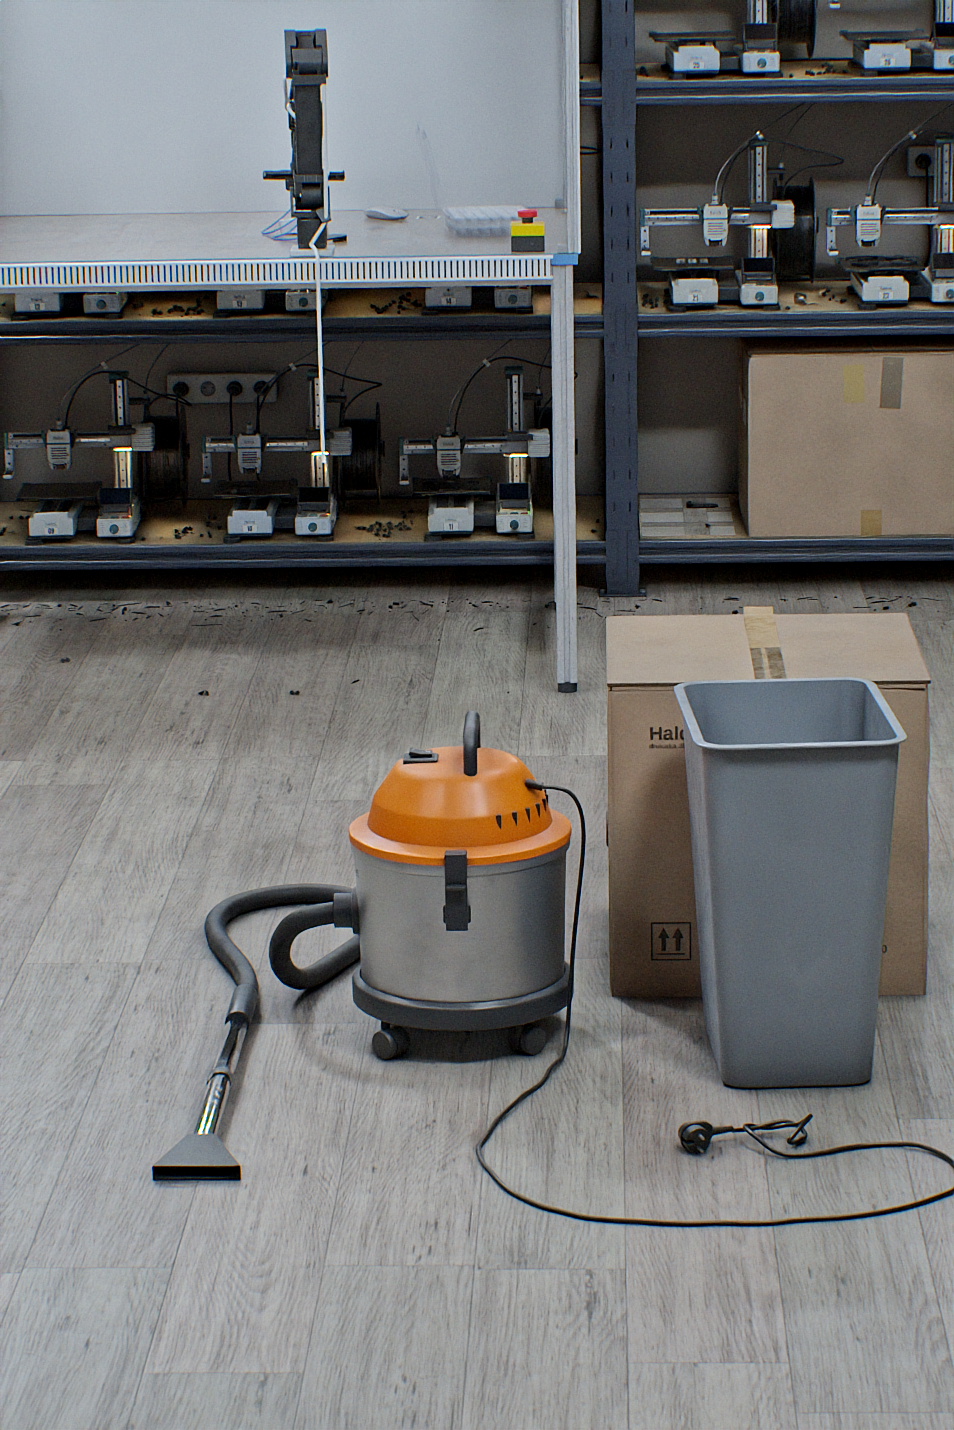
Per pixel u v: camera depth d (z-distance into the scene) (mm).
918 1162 5045
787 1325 4520
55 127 8260
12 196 8298
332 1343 4492
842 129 8969
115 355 9161
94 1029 5650
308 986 5780
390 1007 5462
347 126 8250
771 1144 5122
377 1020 5668
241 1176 5039
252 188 8287
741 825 5215
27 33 8211
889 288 8455
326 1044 5563
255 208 8297
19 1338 4523
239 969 5827
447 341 9126
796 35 8617
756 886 5243
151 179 8285
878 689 5483
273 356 9149
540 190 8279
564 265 7488
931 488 8568
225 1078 5317
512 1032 5501
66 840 6674
